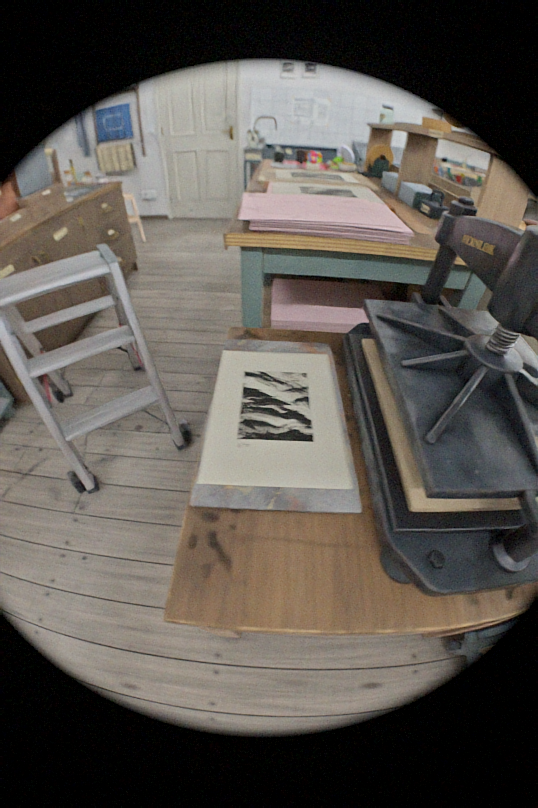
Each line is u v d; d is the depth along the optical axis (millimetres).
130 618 865
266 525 459
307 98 2735
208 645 828
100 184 1984
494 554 359
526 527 324
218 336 1925
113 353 1783
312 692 741
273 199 821
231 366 709
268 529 455
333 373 701
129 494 1165
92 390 1561
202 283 2445
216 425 585
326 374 698
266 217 682
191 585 396
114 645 805
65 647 775
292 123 2942
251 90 2702
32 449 1287
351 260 752
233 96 2763
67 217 1559
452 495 325
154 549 1024
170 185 3495
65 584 916
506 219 615
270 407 621
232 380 676
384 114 1287
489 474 332
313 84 2621
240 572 411
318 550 434
